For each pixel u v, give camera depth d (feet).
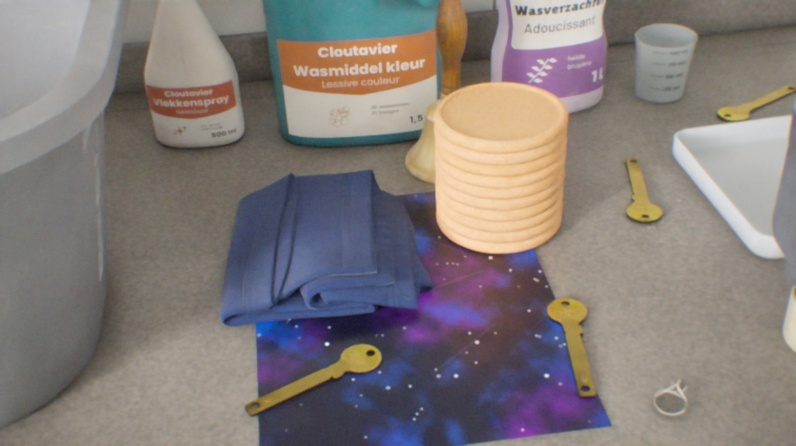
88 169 2.001
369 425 2.041
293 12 2.747
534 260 2.480
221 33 3.324
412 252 2.458
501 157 2.338
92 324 2.204
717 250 2.491
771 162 2.800
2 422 2.075
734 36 3.514
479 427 2.024
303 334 2.285
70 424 2.095
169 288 2.460
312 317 2.326
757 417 2.026
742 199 2.655
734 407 2.051
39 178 1.756
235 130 3.018
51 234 1.863
